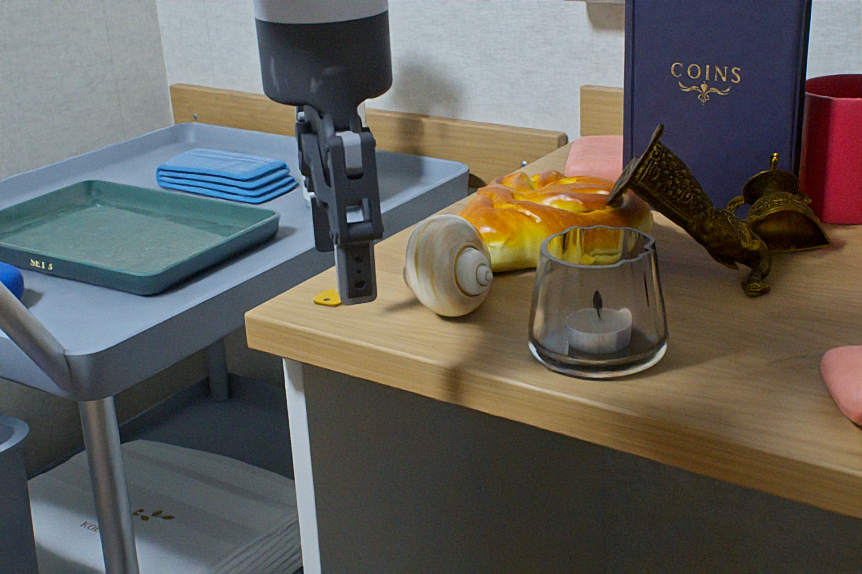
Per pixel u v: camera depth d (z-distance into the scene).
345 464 0.942
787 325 0.783
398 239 0.967
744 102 0.917
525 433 1.181
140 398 1.598
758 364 0.735
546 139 1.229
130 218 1.221
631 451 0.696
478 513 1.130
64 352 0.888
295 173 1.354
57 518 1.249
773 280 0.852
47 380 0.914
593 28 1.181
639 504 1.341
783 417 0.675
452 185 1.235
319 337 0.811
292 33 0.665
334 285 0.884
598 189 0.902
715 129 0.937
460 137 1.289
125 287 1.044
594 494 1.339
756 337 0.769
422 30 1.295
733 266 0.851
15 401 1.438
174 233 1.173
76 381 0.897
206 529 1.216
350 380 0.928
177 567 1.160
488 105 1.279
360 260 0.695
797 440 0.652
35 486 1.303
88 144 1.458
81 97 1.439
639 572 1.373
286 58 0.673
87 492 1.288
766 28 0.889
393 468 0.999
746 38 0.900
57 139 1.421
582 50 1.195
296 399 0.891
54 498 1.282
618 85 1.185
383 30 0.685
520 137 1.246
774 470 0.648
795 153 0.923
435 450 1.048
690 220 0.841
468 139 1.284
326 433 0.915
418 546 1.052
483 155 1.280
